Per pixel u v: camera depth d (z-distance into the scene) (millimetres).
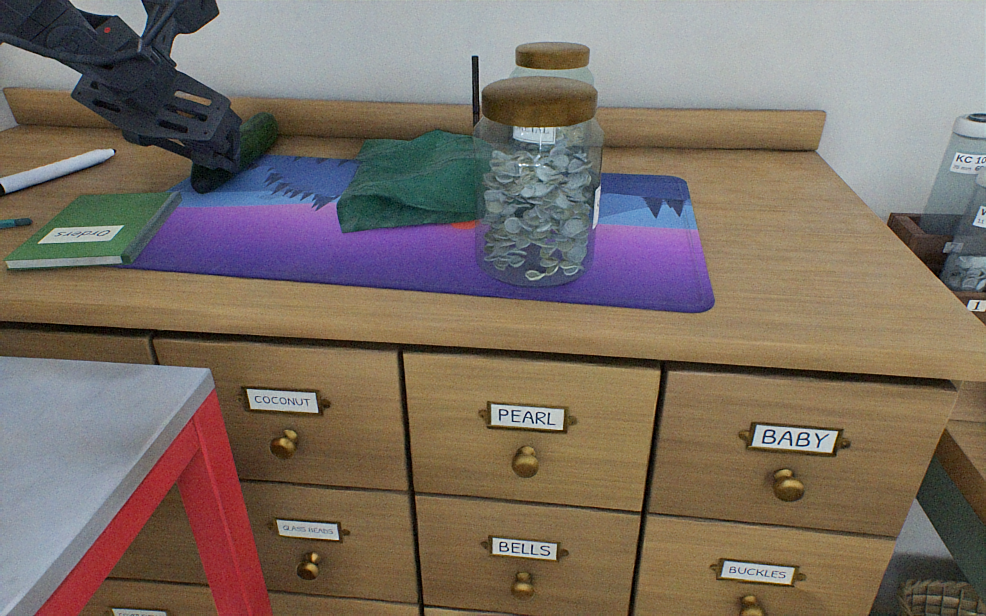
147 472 370
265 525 600
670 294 496
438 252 559
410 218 615
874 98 771
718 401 477
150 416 390
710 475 512
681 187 684
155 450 376
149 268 536
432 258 549
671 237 581
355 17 790
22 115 876
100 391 410
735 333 455
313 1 787
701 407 482
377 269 533
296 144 819
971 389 641
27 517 328
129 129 586
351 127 832
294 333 487
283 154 786
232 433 548
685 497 526
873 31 737
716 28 752
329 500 575
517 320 469
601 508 549
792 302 490
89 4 820
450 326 469
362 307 486
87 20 535
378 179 698
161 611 677
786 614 578
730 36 755
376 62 813
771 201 654
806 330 458
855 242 575
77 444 370
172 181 709
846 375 466
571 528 558
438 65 806
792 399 469
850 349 442
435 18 780
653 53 772
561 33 773
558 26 769
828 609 569
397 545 594
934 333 454
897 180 813
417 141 744
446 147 733
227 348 504
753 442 491
